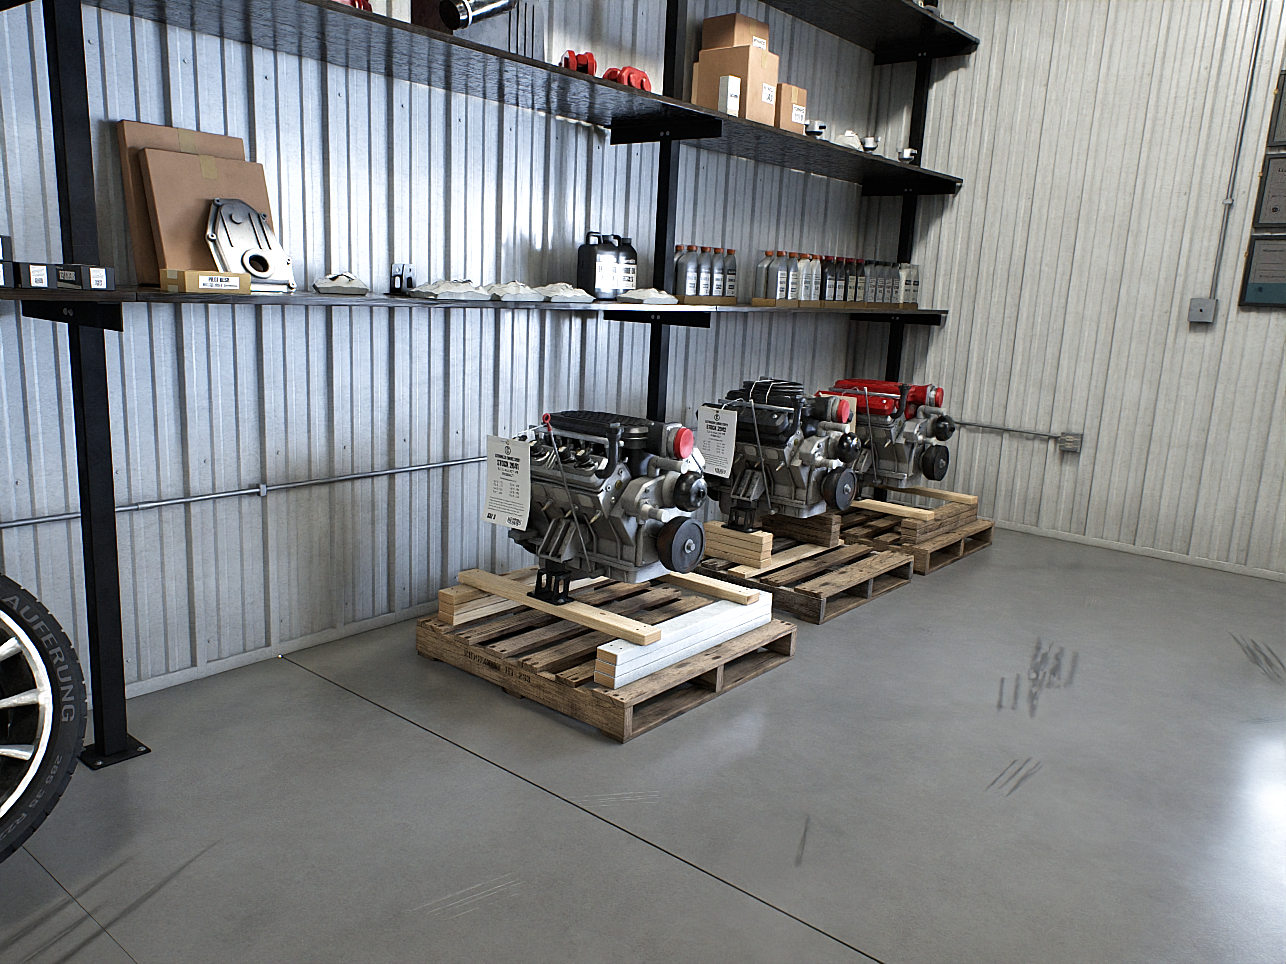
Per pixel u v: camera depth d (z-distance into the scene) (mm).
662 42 4565
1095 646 4008
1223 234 5062
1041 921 2223
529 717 3110
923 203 6079
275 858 2319
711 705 3262
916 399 5232
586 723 3087
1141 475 5475
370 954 2011
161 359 3040
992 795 2767
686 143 4719
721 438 4375
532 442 3335
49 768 2122
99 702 2714
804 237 5769
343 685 3287
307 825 2459
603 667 3043
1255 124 4957
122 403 2979
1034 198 5641
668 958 2037
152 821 2451
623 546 3348
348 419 3594
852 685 3485
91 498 2598
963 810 2679
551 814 2556
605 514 3241
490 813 2548
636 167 4575
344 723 3014
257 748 2837
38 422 2809
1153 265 5314
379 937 2062
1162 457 5397
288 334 3350
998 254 5819
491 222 3961
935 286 6071
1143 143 5260
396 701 3183
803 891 2284
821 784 2778
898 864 2411
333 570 3636
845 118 5944
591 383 4576
